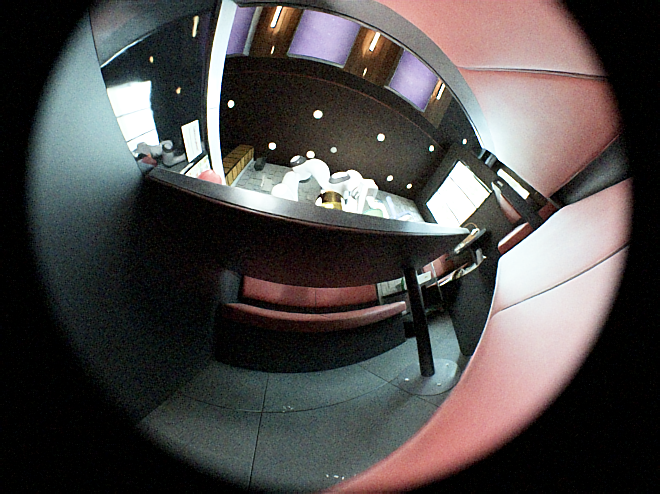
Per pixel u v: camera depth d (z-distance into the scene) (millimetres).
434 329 444
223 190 172
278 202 199
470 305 194
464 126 1717
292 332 480
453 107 1486
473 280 246
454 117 1647
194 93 156
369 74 1406
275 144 2299
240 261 357
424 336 235
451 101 1405
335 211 225
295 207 204
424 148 2359
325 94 1714
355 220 224
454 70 132
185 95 129
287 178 821
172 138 151
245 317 414
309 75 1446
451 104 1454
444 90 1279
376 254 294
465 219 1704
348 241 229
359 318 610
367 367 276
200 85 159
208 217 178
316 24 642
